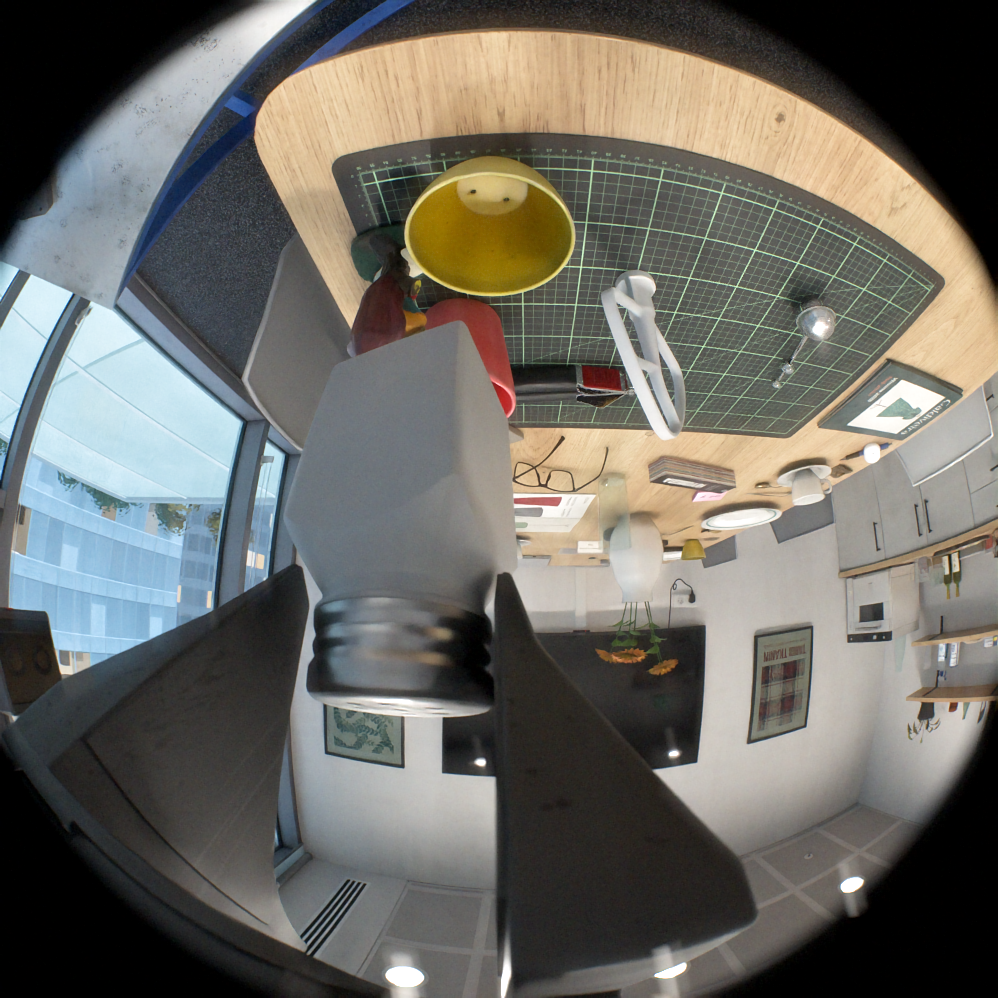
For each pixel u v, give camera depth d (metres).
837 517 2.108
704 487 0.751
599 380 0.444
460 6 0.314
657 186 0.212
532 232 0.245
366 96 0.150
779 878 1.075
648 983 0.580
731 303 0.317
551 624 2.152
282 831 1.775
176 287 1.049
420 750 1.992
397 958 0.897
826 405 0.456
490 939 1.136
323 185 0.218
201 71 0.084
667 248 0.270
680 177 0.199
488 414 0.112
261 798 0.060
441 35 0.109
